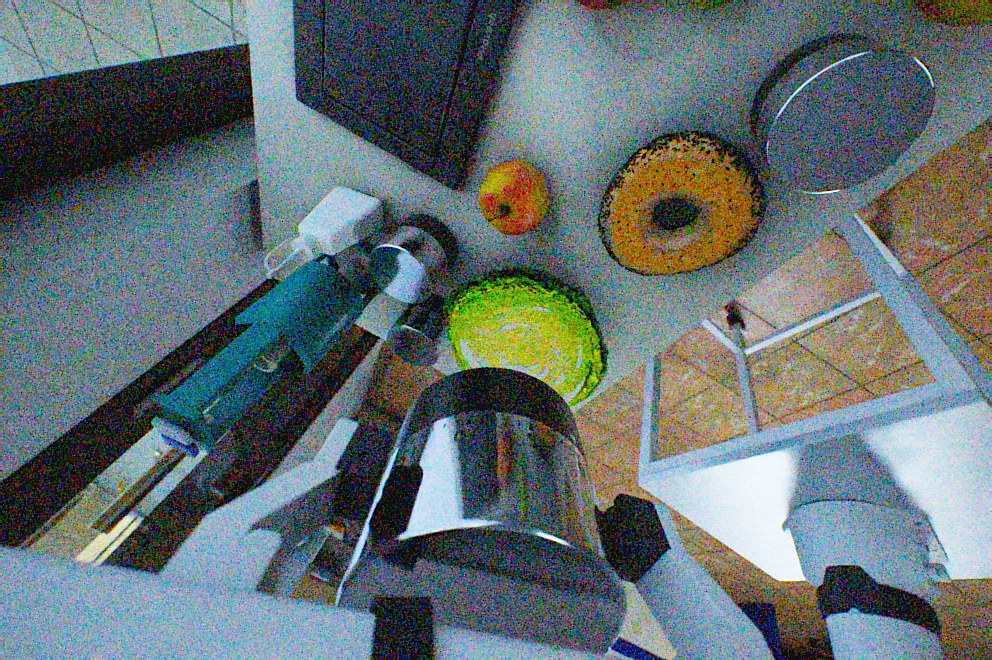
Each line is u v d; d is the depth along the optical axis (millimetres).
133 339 436
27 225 335
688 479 636
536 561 80
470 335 385
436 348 441
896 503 524
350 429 95
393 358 2248
